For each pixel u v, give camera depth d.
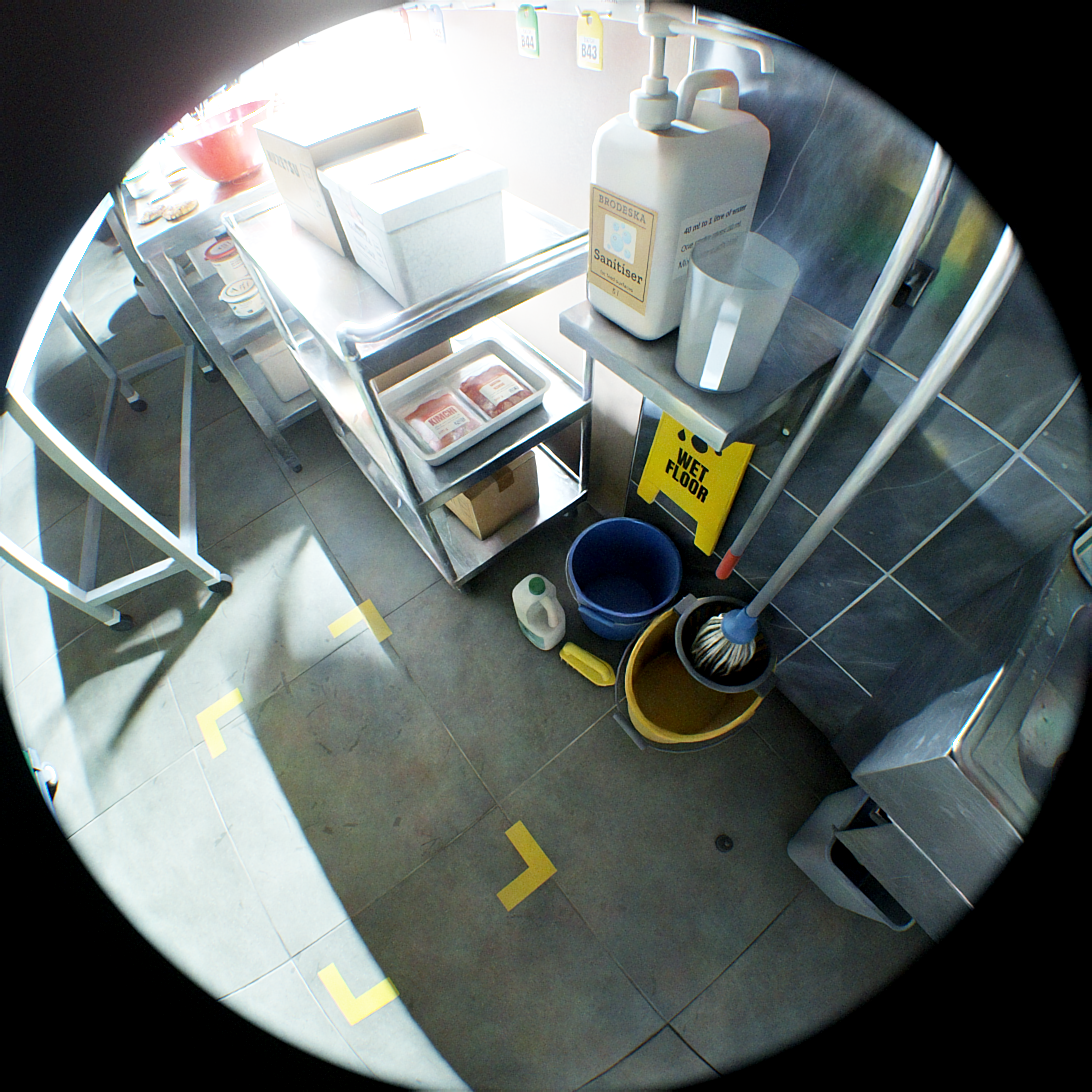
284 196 0.893
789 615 1.027
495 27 0.696
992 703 0.369
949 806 0.378
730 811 1.099
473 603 1.399
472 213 0.652
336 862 1.071
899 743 0.458
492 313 0.740
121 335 2.243
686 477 0.999
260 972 0.939
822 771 1.130
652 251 0.505
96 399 1.986
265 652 1.345
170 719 1.250
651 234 0.492
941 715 0.425
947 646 0.573
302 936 0.987
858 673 0.939
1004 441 0.492
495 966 0.958
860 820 1.061
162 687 1.297
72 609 1.436
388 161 0.671
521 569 1.449
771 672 0.988
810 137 0.470
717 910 0.994
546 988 0.932
